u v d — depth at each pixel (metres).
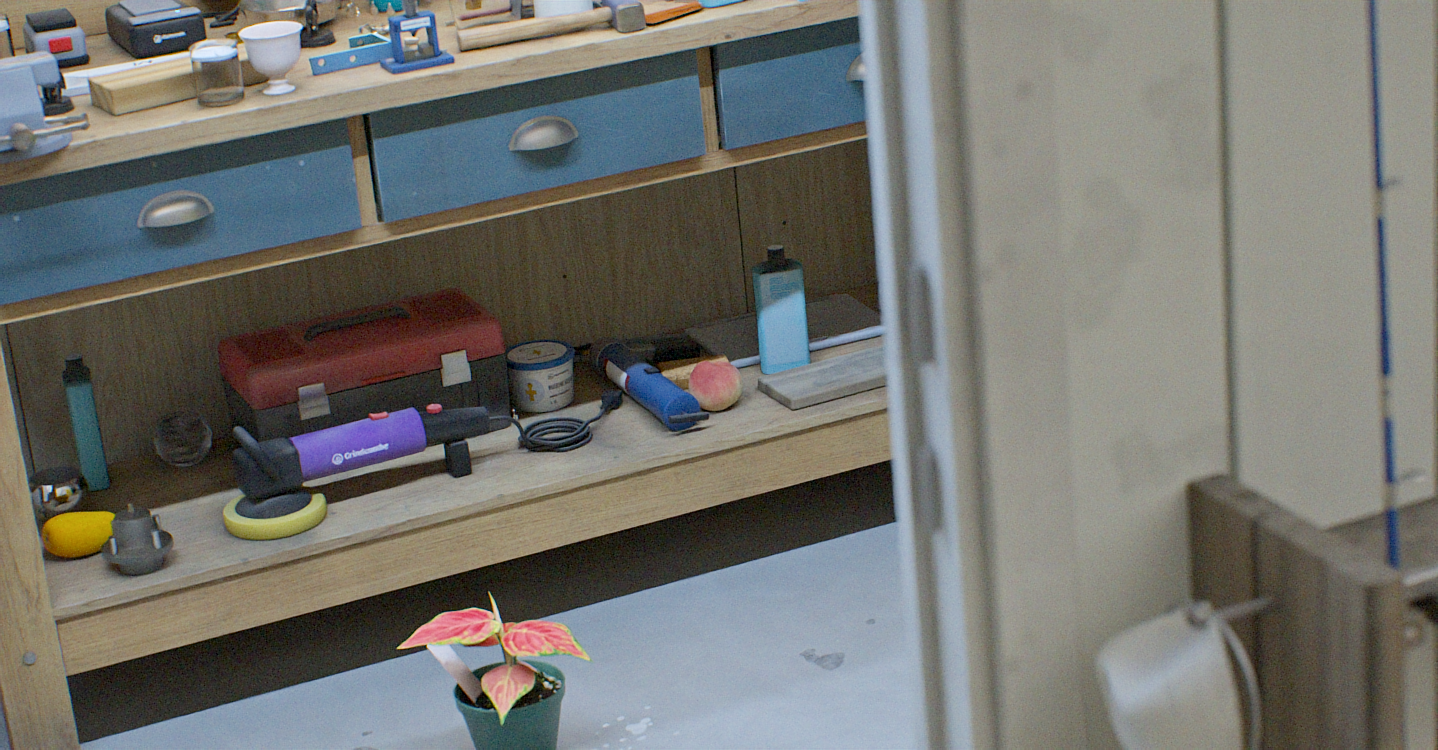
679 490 4.388
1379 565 2.139
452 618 3.898
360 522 4.202
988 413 2.192
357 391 4.365
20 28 4.270
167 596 4.080
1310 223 2.288
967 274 2.164
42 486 4.261
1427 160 2.320
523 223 4.740
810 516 4.708
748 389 4.571
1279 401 2.330
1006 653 2.269
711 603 4.433
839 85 4.268
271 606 4.154
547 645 3.852
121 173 3.841
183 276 3.941
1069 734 2.321
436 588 4.566
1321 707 2.207
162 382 4.555
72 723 4.070
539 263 4.775
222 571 4.098
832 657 4.228
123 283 3.908
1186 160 2.218
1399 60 2.277
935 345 2.192
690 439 4.396
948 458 2.218
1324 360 2.337
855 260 5.035
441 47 4.081
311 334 4.406
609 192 4.180
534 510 4.291
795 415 4.452
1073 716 2.317
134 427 4.558
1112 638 2.331
